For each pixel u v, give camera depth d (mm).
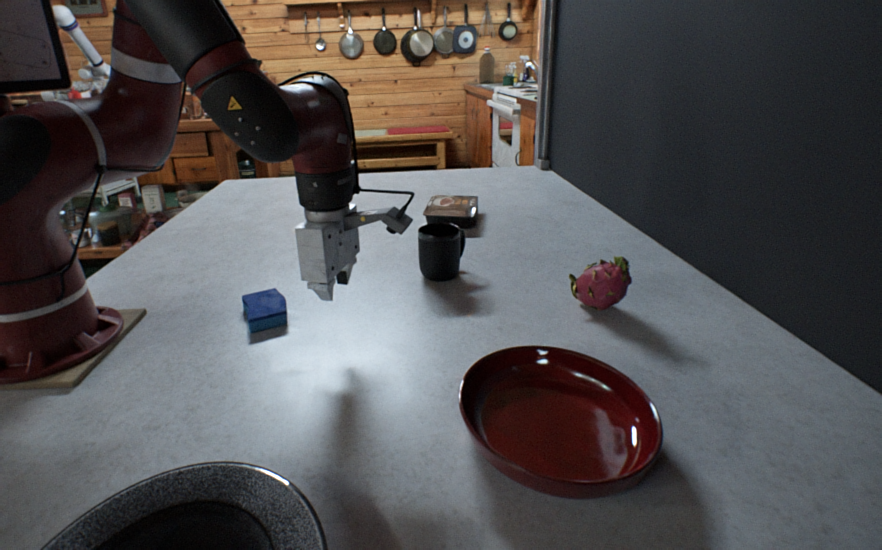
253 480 476
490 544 422
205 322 819
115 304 899
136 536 435
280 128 505
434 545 424
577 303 820
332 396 621
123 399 635
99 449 552
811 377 612
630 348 690
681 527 429
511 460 496
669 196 1007
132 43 689
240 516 446
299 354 715
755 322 739
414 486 483
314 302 869
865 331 594
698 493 461
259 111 493
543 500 461
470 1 4520
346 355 706
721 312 771
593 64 1355
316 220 660
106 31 4560
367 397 615
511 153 3061
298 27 4564
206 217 1406
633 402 543
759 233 761
